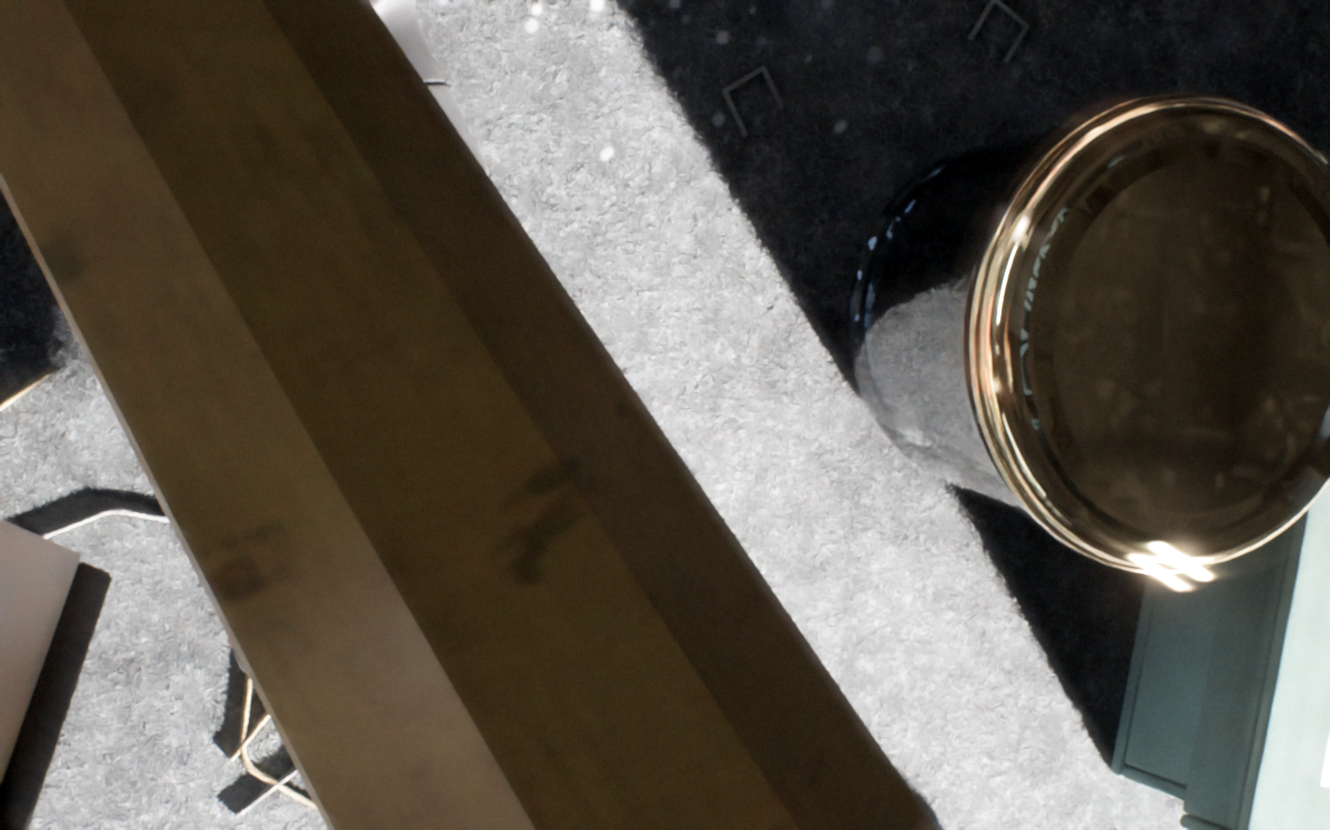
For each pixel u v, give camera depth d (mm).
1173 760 496
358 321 115
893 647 490
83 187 115
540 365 120
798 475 478
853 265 478
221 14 113
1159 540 432
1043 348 418
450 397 116
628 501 121
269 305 114
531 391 118
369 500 115
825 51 471
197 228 113
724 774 120
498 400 117
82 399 420
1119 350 424
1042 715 506
